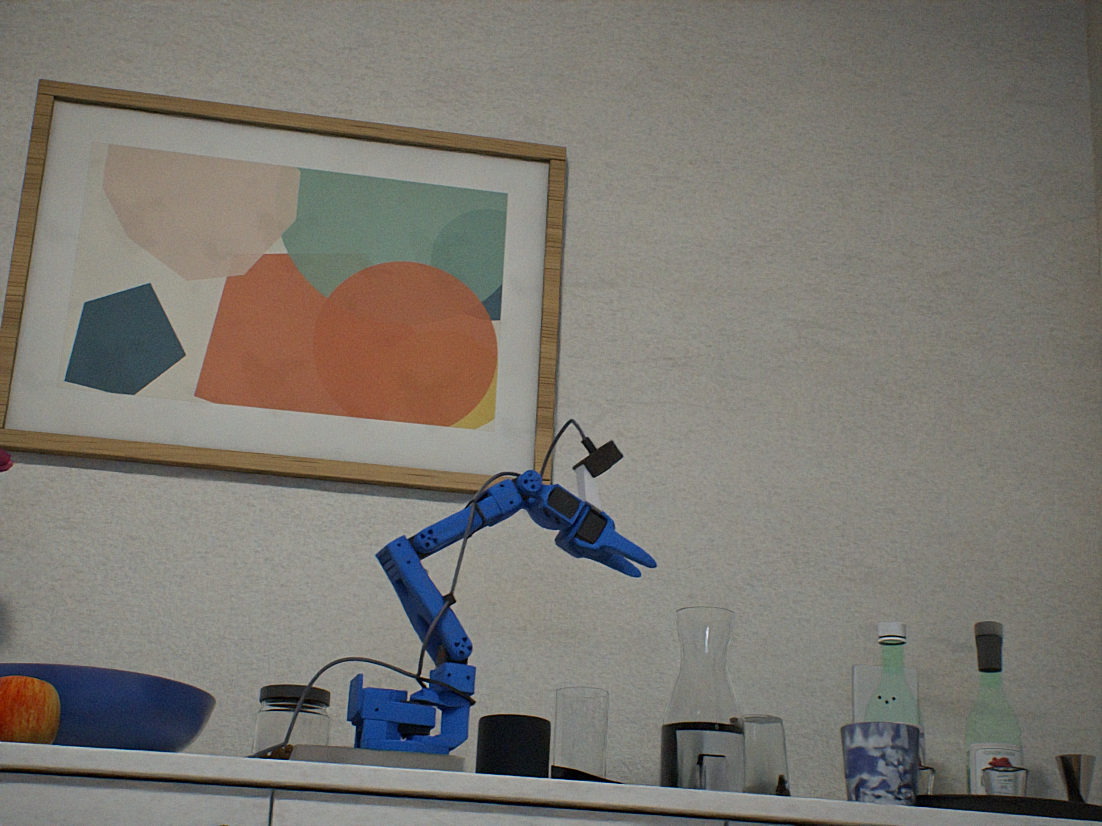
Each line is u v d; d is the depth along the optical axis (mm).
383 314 2398
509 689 2278
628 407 2430
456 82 2543
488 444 2365
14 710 1733
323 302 2389
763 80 2632
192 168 2418
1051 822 1854
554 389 2396
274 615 2256
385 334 2390
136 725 1878
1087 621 2446
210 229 2394
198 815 1722
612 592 2342
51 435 2259
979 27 2727
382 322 2394
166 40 2485
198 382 2324
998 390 2536
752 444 2444
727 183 2567
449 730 1876
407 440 2348
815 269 2547
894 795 1856
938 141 2650
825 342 2513
